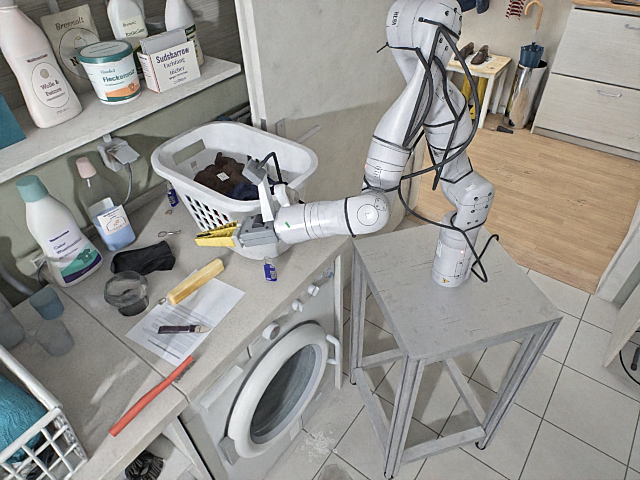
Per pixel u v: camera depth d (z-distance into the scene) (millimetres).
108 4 1030
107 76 905
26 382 686
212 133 1223
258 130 1175
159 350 947
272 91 1194
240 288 1074
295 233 795
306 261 1135
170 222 1275
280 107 1249
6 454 602
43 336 987
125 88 937
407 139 696
